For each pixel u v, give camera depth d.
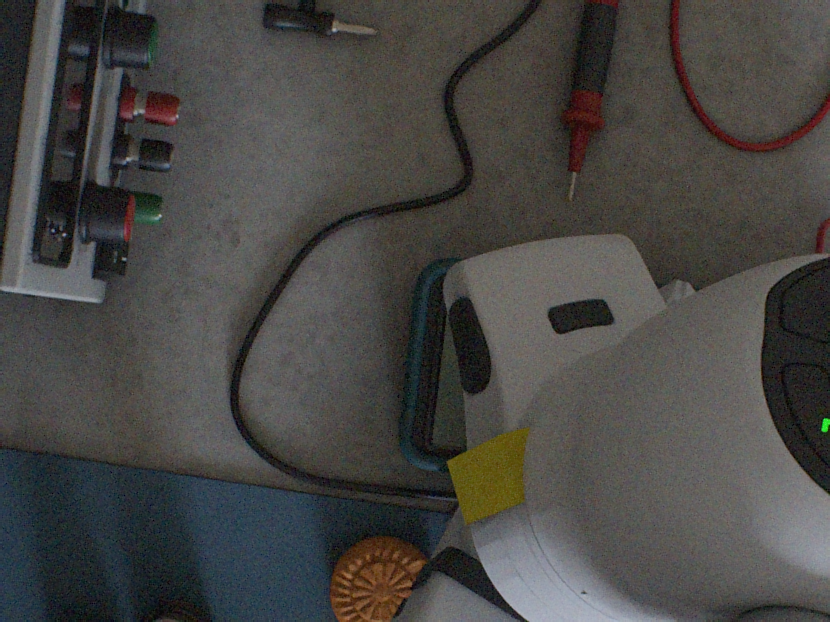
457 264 0.554
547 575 0.516
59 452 0.734
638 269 0.569
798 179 0.751
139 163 0.696
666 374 0.436
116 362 0.734
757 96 0.748
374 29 0.729
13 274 0.562
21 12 0.559
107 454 0.736
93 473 0.734
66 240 0.624
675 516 0.440
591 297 0.556
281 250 0.737
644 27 0.744
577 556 0.499
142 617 0.738
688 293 0.619
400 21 0.736
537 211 0.744
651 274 0.749
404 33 0.736
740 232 0.751
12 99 0.561
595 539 0.488
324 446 0.742
